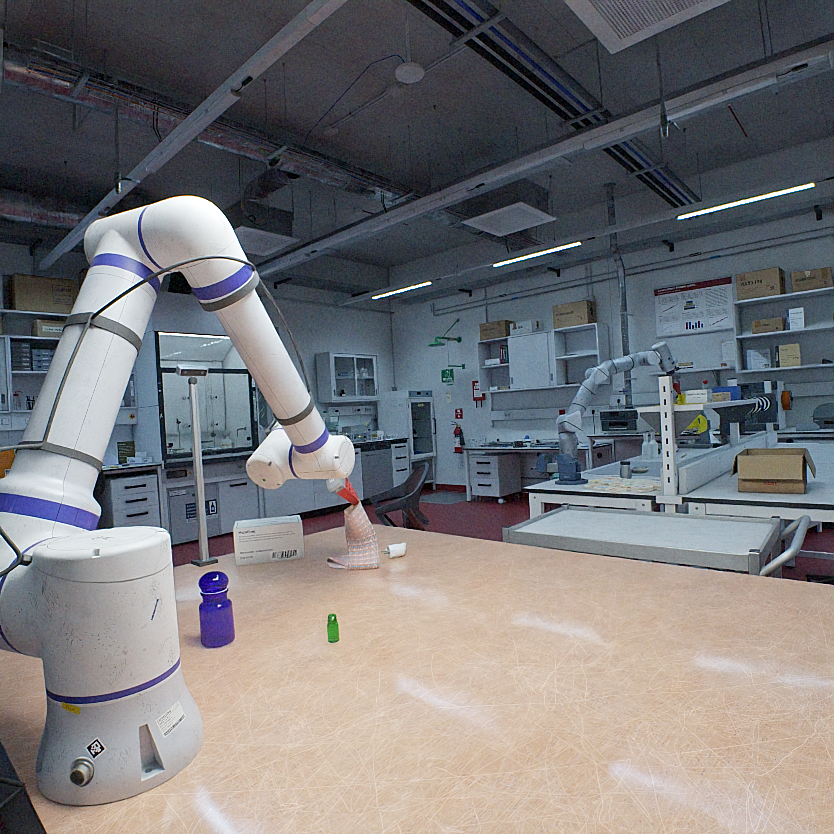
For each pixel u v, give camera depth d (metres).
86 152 4.669
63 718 0.590
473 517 6.350
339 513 7.116
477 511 6.709
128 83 3.579
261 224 5.140
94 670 0.589
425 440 8.771
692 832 0.489
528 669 0.847
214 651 0.976
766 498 1.854
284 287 7.701
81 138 4.429
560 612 1.075
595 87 4.177
